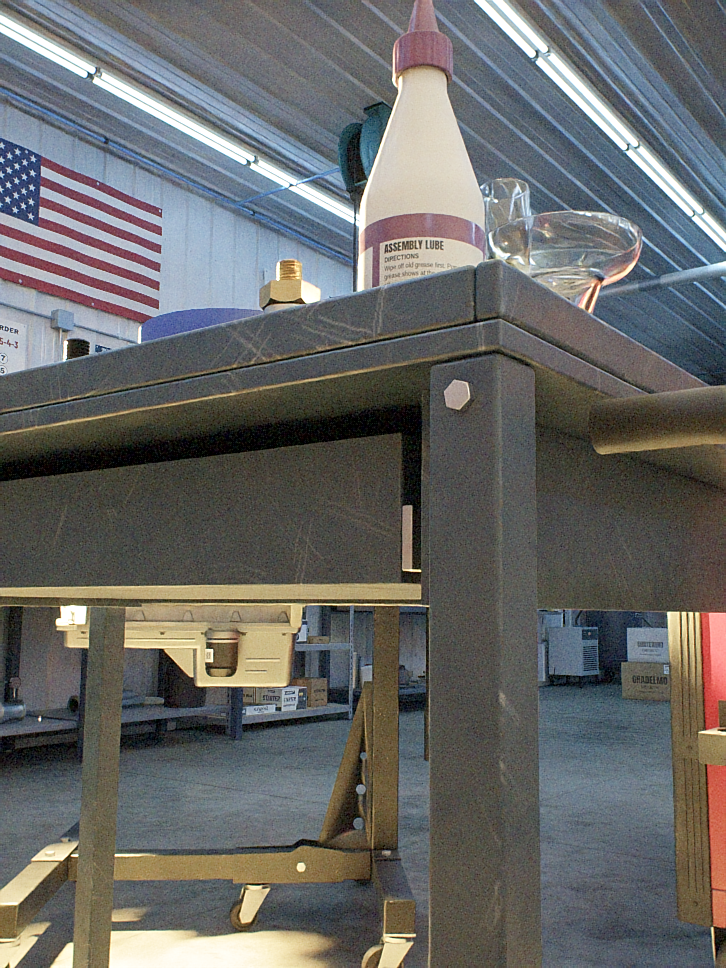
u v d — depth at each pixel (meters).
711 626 1.846
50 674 5.449
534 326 0.385
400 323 0.390
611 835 3.347
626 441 0.414
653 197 6.790
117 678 1.179
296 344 0.423
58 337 5.659
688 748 1.838
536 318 0.387
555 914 2.461
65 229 5.691
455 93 5.458
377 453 0.453
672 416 0.399
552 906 2.527
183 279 6.487
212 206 6.740
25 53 5.135
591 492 0.552
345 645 6.827
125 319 6.067
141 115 5.748
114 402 0.495
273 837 3.250
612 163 6.281
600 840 3.270
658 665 8.658
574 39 4.916
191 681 5.512
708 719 1.832
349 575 0.455
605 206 6.918
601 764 4.924
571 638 10.167
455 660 0.361
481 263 0.370
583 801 3.944
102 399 0.501
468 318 0.372
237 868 2.298
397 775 2.349
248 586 0.508
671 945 2.248
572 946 2.228
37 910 2.039
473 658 0.356
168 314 0.527
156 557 0.538
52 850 2.297
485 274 0.368
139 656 5.984
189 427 0.526
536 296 0.388
